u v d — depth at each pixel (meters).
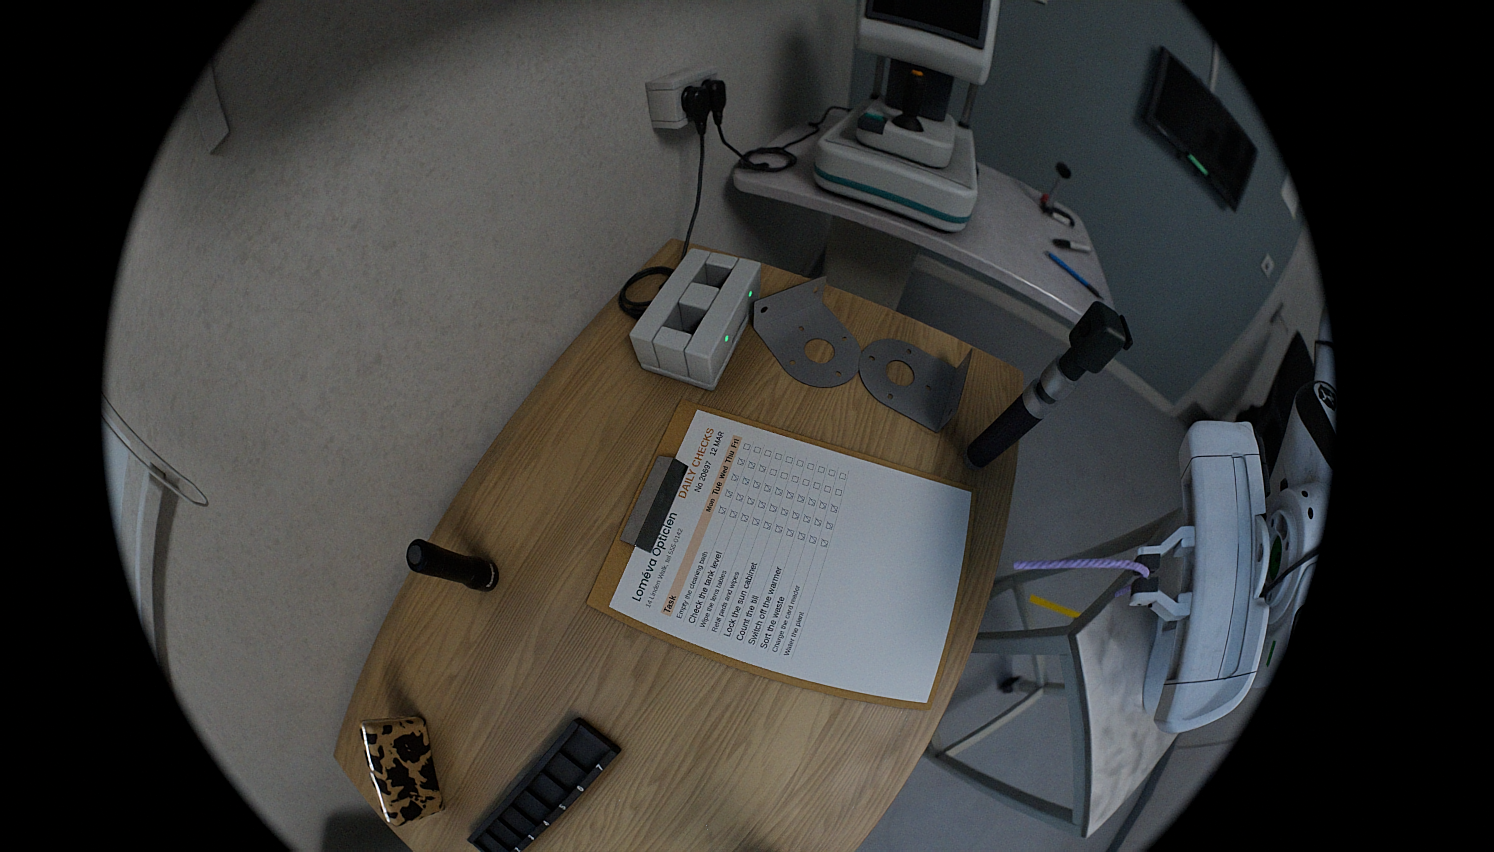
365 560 0.266
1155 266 0.750
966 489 0.333
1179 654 0.063
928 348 0.427
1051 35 0.442
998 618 0.836
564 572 0.321
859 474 0.350
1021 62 0.608
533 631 0.291
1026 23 0.469
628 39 0.294
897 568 0.302
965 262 0.481
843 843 0.169
